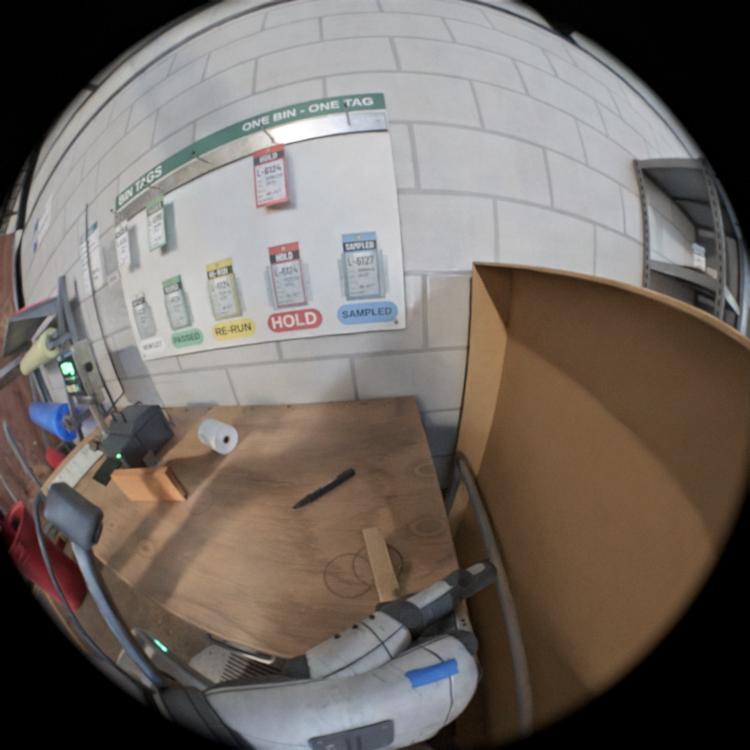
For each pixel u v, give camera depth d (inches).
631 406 7.18
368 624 3.22
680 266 10.05
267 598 8.61
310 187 17.75
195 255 20.10
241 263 20.84
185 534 11.59
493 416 25.41
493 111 12.83
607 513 7.53
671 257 15.11
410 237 20.43
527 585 13.22
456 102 12.97
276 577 9.94
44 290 18.14
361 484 16.51
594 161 12.80
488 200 18.18
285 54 8.99
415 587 9.24
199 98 10.66
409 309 23.59
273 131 14.36
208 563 9.98
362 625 3.22
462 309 23.36
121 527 10.14
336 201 18.44
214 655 12.12
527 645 8.54
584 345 10.92
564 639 5.24
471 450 27.90
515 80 9.37
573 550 9.41
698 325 2.66
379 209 18.76
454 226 19.71
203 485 16.18
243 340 24.50
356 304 22.80
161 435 20.05
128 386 28.71
